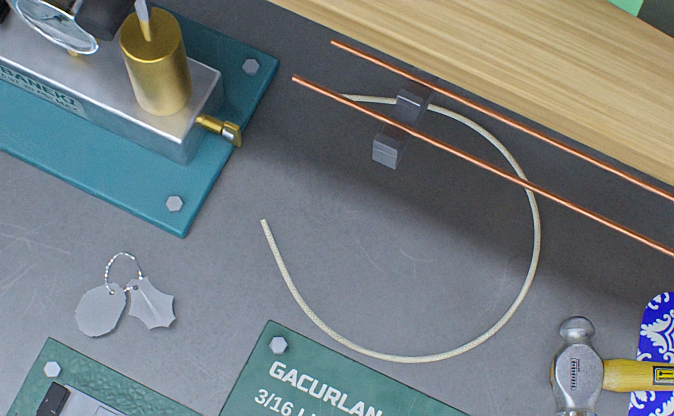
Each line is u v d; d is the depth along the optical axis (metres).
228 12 1.127
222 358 1.045
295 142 1.094
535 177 1.085
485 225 1.074
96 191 1.071
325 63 1.113
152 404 1.025
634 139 0.591
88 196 1.082
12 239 1.072
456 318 1.053
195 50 1.104
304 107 1.103
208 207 1.079
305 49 1.117
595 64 0.601
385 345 1.048
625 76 0.600
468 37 0.605
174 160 1.072
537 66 0.601
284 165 1.089
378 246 1.070
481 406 1.034
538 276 1.063
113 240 1.072
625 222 1.075
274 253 1.064
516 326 1.051
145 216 1.065
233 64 1.100
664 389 1.023
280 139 1.095
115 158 1.078
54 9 0.960
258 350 1.036
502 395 1.036
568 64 0.601
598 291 1.059
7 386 1.039
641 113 0.595
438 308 1.056
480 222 1.075
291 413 1.023
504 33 0.606
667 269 1.064
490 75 0.600
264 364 1.033
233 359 1.045
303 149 1.092
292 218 1.076
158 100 1.009
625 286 1.060
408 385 1.039
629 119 0.594
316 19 0.625
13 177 1.087
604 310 1.055
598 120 0.594
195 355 1.046
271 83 1.109
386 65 0.923
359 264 1.066
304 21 1.124
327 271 1.064
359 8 0.609
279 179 1.085
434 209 1.078
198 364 1.044
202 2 1.129
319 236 1.072
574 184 1.084
